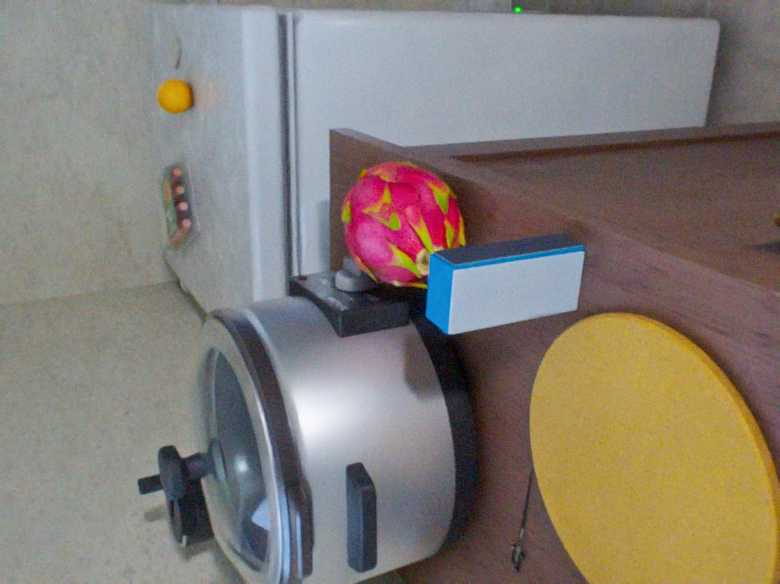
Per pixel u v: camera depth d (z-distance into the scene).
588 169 0.757
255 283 1.021
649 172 0.750
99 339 1.364
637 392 0.430
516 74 1.103
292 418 0.534
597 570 0.484
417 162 0.634
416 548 0.601
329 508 0.536
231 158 1.028
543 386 0.507
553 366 0.494
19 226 1.477
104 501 0.925
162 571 0.815
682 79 1.257
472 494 0.598
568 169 0.754
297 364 0.553
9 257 1.486
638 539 0.446
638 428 0.433
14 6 1.360
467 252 0.444
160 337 1.378
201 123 1.143
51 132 1.451
